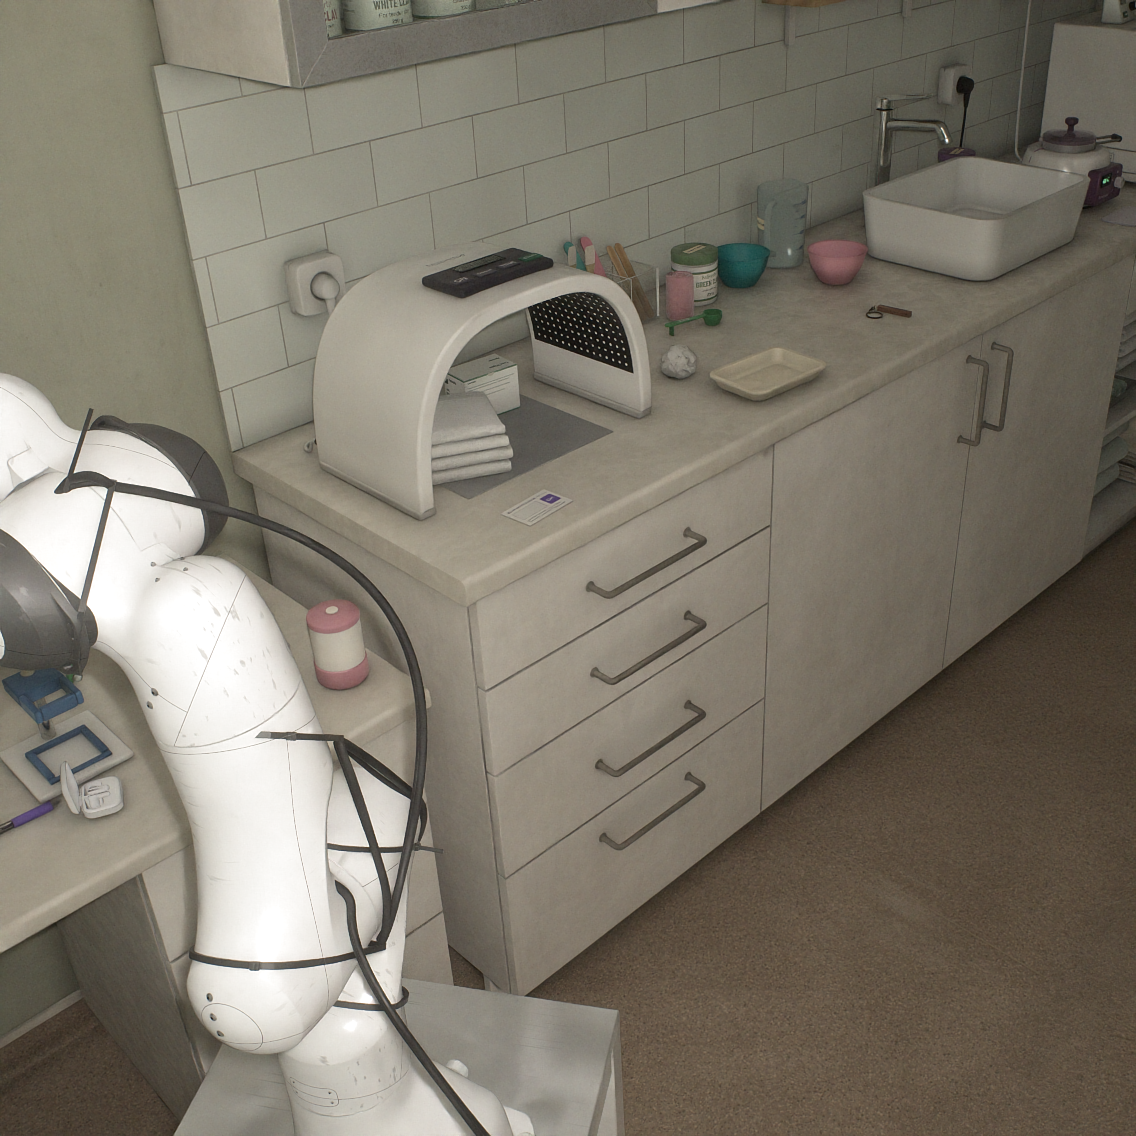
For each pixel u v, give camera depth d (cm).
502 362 199.6
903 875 235.5
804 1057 203.1
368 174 194.0
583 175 224.6
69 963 208.0
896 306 233.4
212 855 90.7
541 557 167.7
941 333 221.4
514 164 213.0
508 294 170.7
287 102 180.5
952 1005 210.1
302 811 90.7
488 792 182.1
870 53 269.0
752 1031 207.9
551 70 211.4
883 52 272.0
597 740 192.6
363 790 103.3
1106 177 273.5
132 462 89.1
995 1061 200.5
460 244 191.1
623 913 215.4
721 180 250.3
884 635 246.5
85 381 175.3
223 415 191.7
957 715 274.3
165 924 151.5
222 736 86.0
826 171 272.7
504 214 215.3
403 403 168.4
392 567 175.8
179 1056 171.6
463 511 175.2
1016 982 213.4
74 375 173.9
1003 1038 204.0
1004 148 320.2
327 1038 101.7
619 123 226.2
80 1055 209.8
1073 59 290.0
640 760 195.0
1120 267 263.2
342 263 196.5
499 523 171.8
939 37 284.2
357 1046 102.1
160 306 179.2
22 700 151.4
